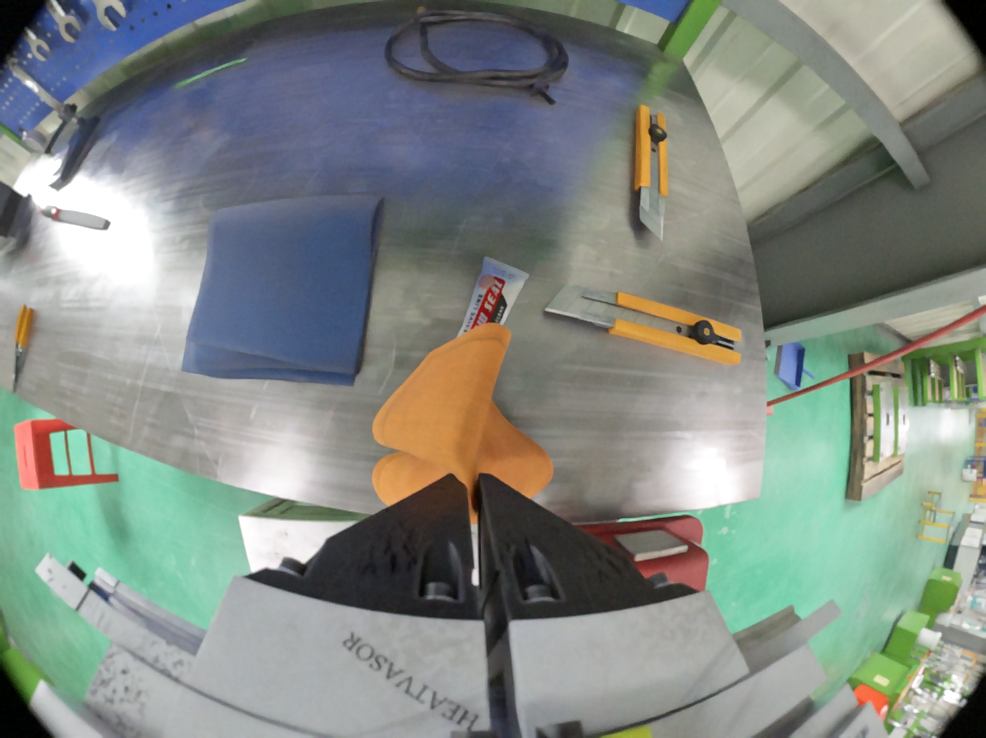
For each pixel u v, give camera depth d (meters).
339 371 0.212
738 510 1.108
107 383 0.180
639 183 0.253
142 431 0.184
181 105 0.223
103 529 0.724
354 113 0.244
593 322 0.230
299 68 0.246
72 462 0.725
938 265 0.290
